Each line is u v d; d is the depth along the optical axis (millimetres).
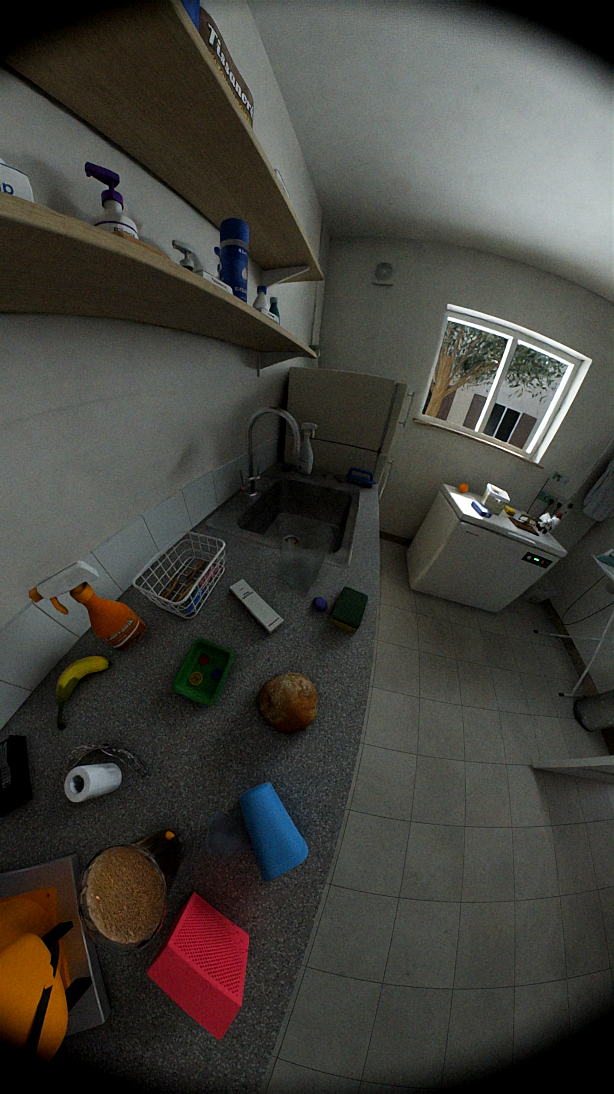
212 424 590
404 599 1533
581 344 488
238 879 99
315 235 568
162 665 320
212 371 494
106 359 238
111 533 378
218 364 502
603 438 691
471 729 767
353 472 1088
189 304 214
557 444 919
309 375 842
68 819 101
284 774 212
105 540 365
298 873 109
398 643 1241
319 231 576
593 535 1015
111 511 366
